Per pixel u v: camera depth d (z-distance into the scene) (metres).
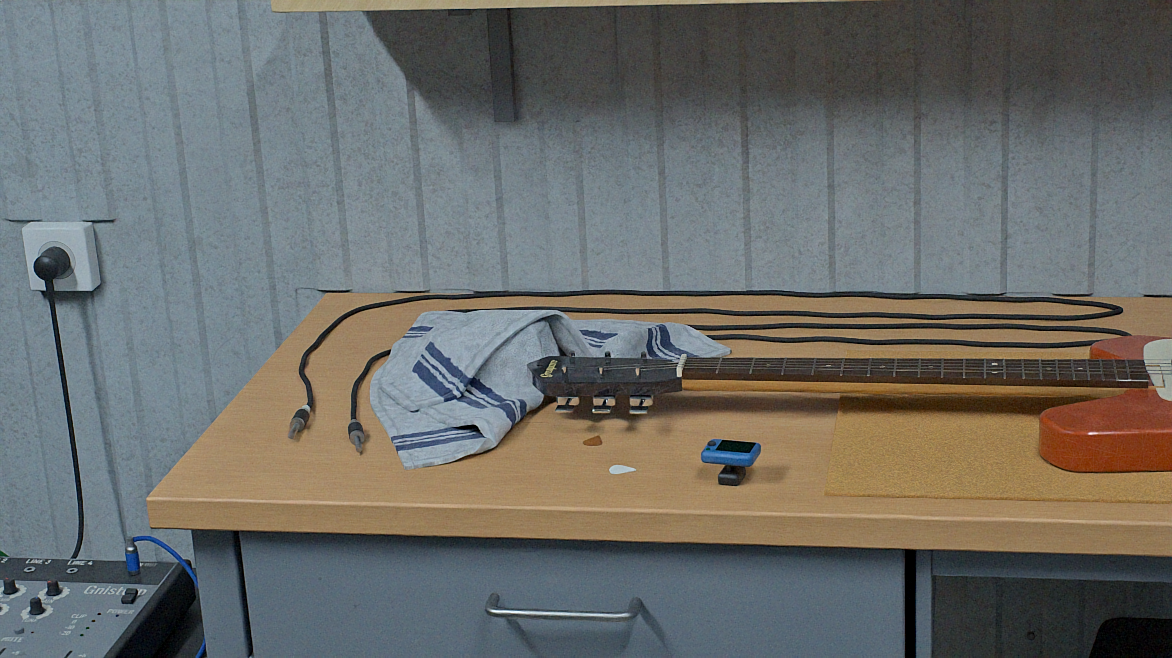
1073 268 2.435
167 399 2.712
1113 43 2.345
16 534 2.820
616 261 2.538
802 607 1.983
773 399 2.198
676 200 2.498
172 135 2.578
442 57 2.490
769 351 2.333
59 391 2.729
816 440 2.089
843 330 2.384
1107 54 2.350
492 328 2.233
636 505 1.967
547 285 2.564
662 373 2.146
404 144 2.528
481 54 2.480
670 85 2.451
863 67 2.404
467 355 2.226
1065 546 1.895
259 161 2.573
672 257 2.523
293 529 2.031
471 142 2.512
